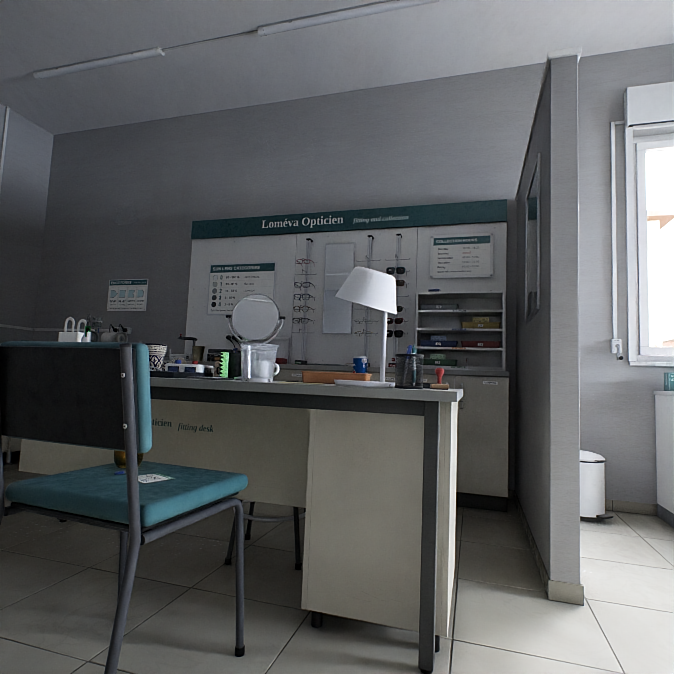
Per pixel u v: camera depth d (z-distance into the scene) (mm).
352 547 1377
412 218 3431
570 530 1663
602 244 3087
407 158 3539
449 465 1319
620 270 3041
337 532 1394
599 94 3184
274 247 3762
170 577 1713
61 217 4499
